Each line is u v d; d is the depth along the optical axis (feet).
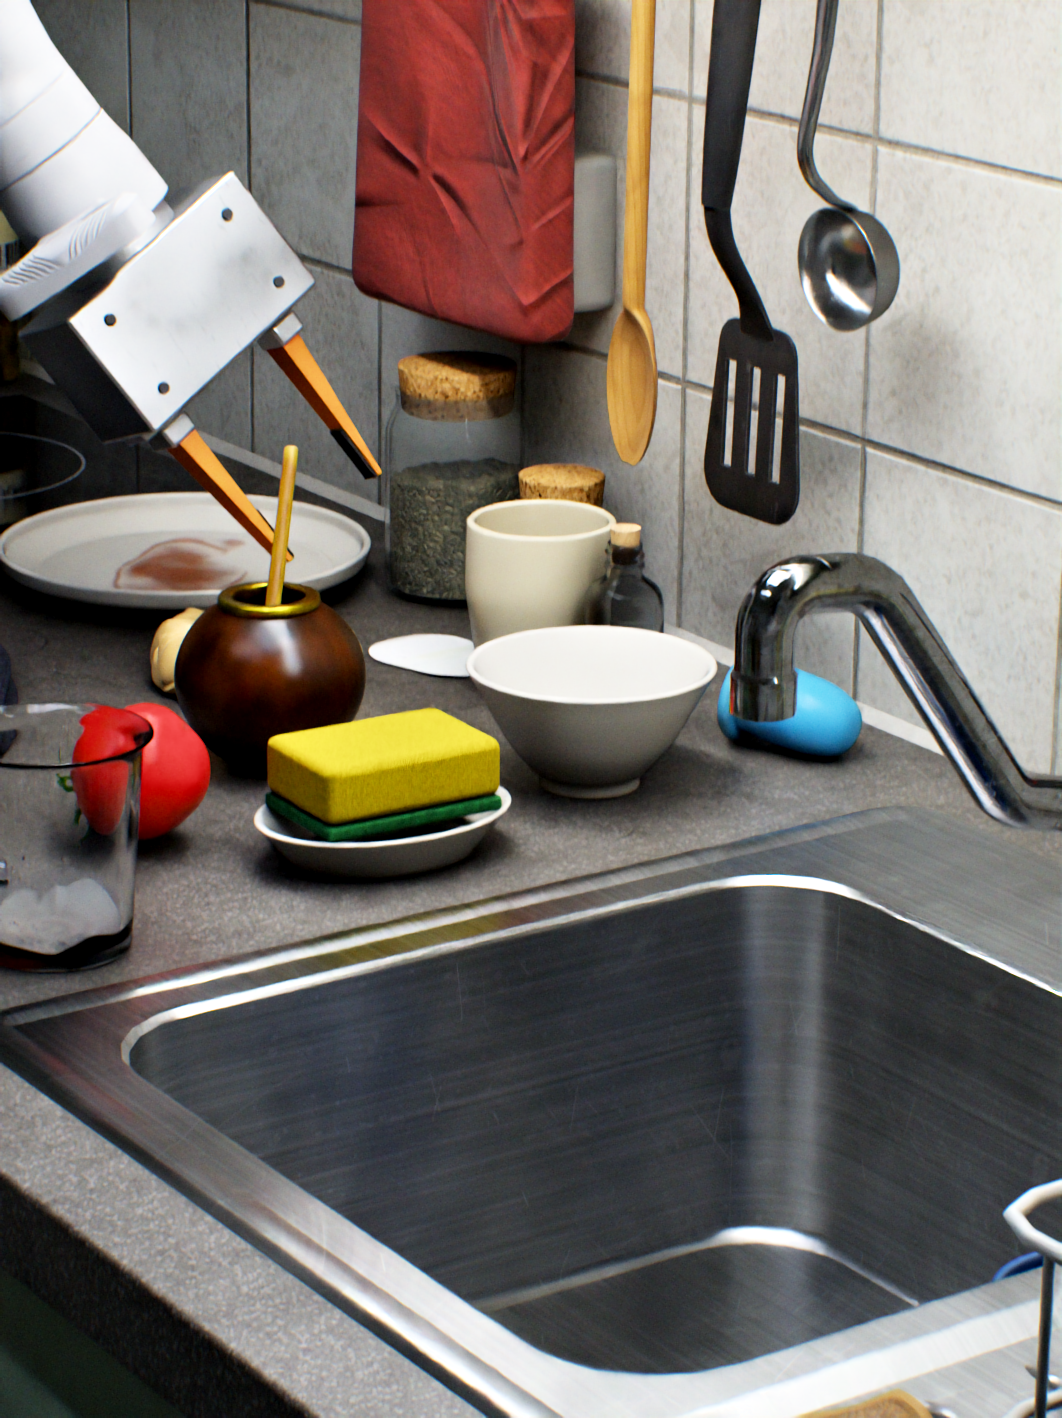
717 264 6.542
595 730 5.875
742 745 6.263
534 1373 4.193
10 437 8.079
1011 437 5.988
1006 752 5.016
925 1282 5.568
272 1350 4.255
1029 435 5.953
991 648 6.113
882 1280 5.630
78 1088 4.896
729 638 6.694
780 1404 4.155
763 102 6.364
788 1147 5.745
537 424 7.079
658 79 6.594
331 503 7.675
